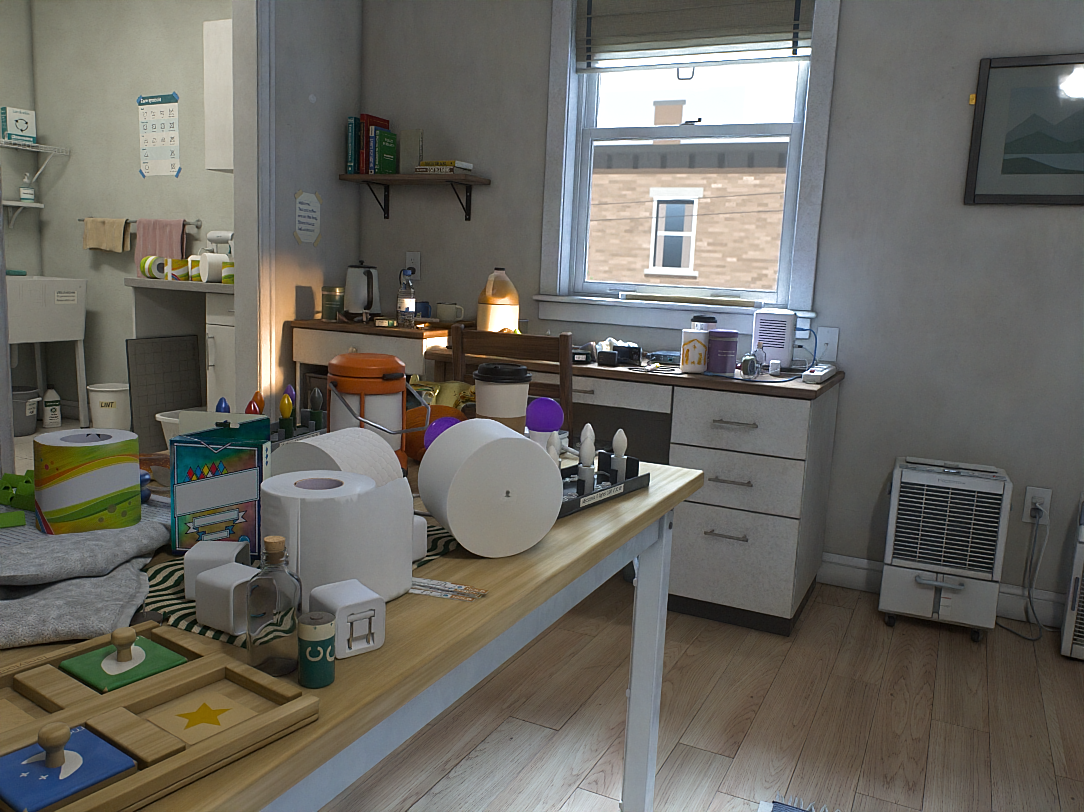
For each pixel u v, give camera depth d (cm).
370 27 361.2
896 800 179.4
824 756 194.7
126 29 476.4
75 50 495.7
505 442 90.6
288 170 334.0
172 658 62.9
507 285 316.9
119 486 94.9
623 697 217.4
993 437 277.8
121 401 490.1
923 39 273.1
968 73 268.8
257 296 326.8
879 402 291.6
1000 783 187.3
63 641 68.6
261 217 322.6
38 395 520.0
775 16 292.9
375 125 352.0
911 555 264.7
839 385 296.5
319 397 148.9
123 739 52.4
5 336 242.0
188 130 465.4
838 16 281.7
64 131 507.7
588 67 325.4
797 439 244.7
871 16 278.7
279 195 331.1
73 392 531.8
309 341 337.0
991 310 273.8
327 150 352.4
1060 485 271.2
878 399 291.6
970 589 257.3
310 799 64.3
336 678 64.6
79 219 500.2
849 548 301.5
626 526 107.8
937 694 226.8
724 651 246.8
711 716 210.0
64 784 47.6
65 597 71.1
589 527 105.4
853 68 282.9
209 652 64.3
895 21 275.9
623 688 222.1
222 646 69.0
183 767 50.3
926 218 278.7
